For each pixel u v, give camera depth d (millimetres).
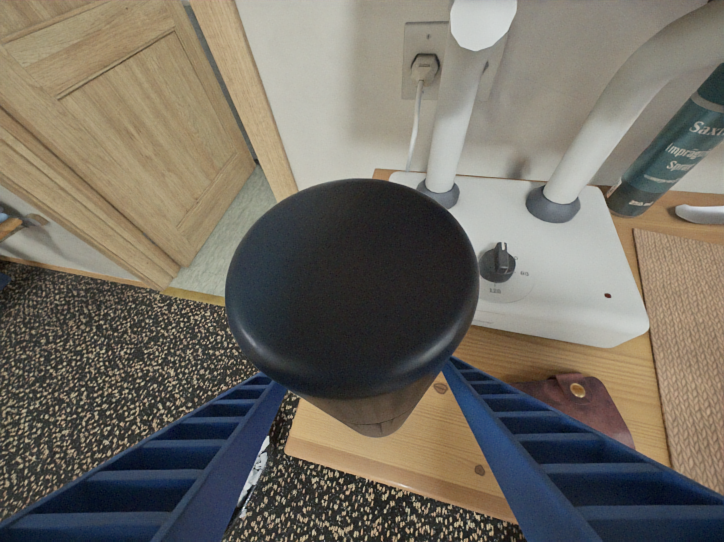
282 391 108
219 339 1298
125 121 1145
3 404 1206
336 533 885
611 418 249
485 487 235
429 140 455
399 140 467
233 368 1214
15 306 1503
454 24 147
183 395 1166
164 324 1367
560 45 324
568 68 339
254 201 1845
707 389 260
